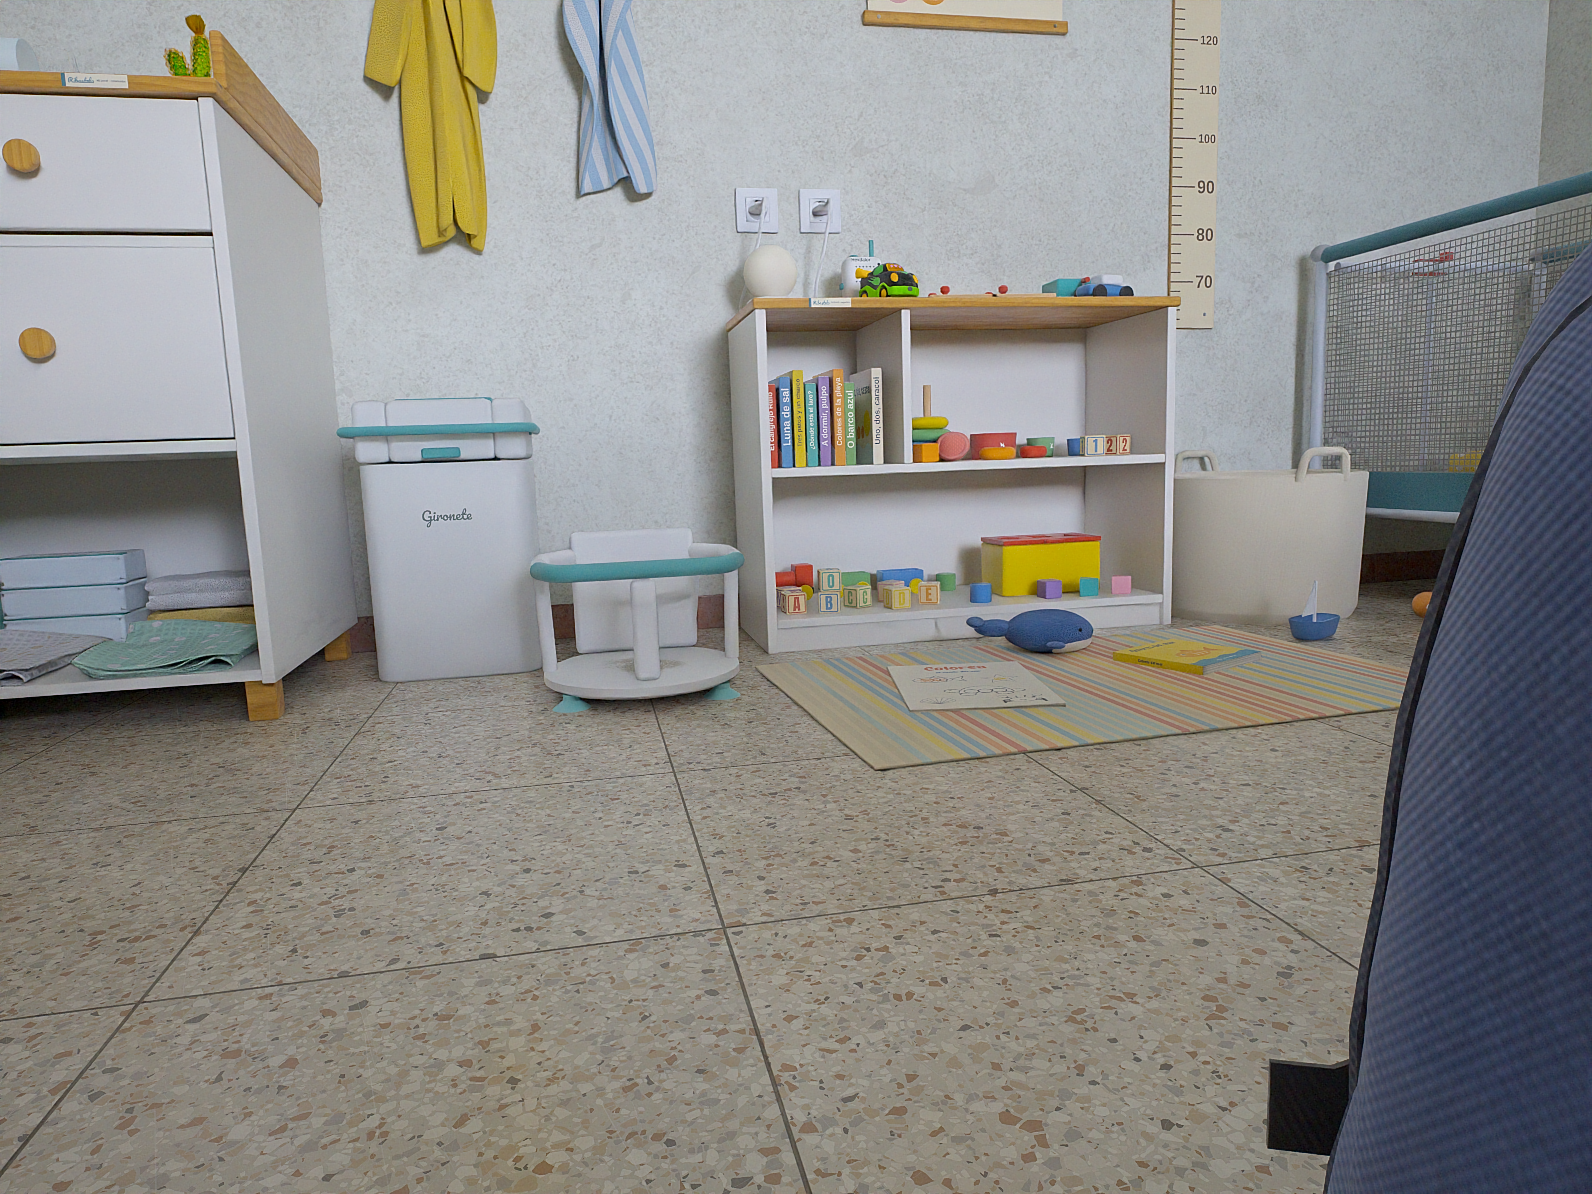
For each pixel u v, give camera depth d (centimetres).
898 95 207.3
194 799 112.0
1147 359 197.7
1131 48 216.0
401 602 167.8
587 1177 50.5
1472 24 231.7
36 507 183.1
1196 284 224.7
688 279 203.4
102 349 133.8
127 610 170.4
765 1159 51.4
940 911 78.4
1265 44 222.1
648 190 194.7
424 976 71.1
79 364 133.5
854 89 205.3
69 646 153.1
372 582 168.1
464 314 195.7
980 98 210.8
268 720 146.7
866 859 88.9
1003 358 217.2
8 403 132.4
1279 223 228.3
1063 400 221.3
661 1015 65.1
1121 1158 50.6
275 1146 53.7
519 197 195.0
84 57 177.5
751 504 190.5
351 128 187.6
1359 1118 17.3
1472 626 15.3
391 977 71.2
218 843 98.3
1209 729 124.1
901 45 206.1
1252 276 228.6
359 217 189.8
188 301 135.1
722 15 198.3
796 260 207.4
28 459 144.5
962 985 67.4
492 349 197.6
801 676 161.1
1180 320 225.0
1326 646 172.3
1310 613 179.5
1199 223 223.0
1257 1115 53.4
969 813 99.2
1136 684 147.8
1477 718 14.9
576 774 116.1
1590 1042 13.1
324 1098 57.7
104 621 169.3
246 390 138.7
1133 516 206.2
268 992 69.7
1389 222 233.9
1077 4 212.4
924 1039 61.4
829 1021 63.7
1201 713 130.8
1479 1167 14.4
